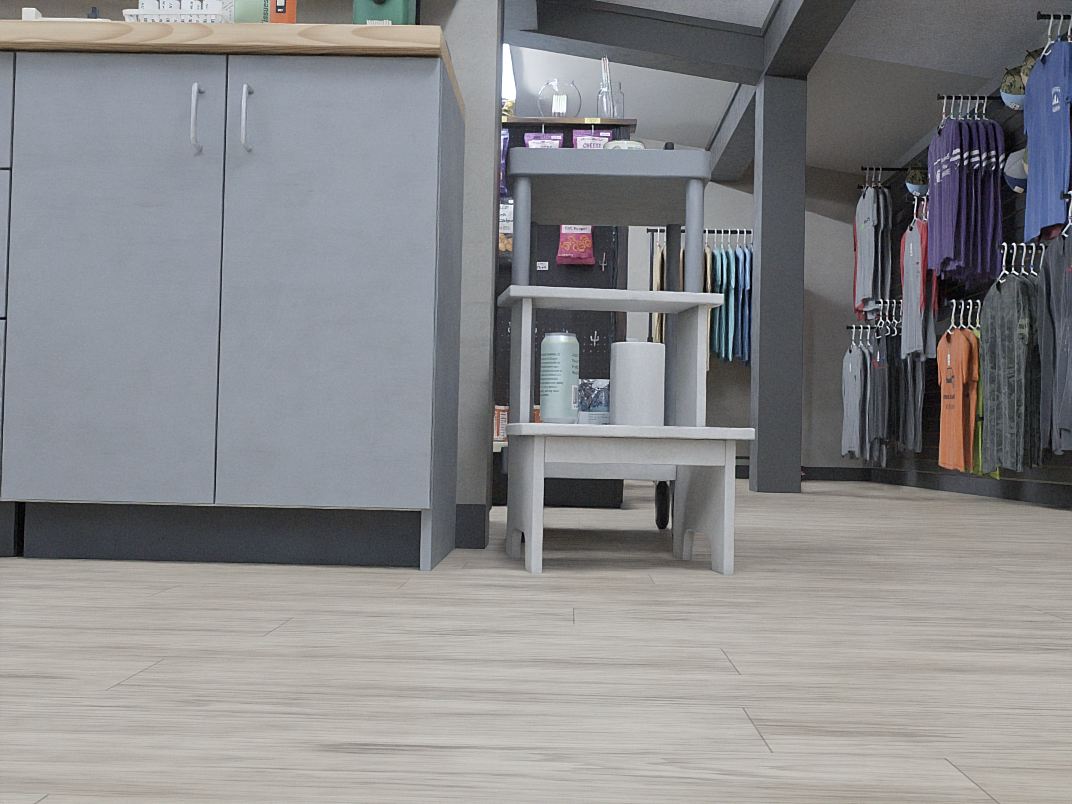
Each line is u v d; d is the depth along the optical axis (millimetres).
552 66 7168
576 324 4588
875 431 7051
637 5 5955
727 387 8364
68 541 2148
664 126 8038
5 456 2074
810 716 1019
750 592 1872
